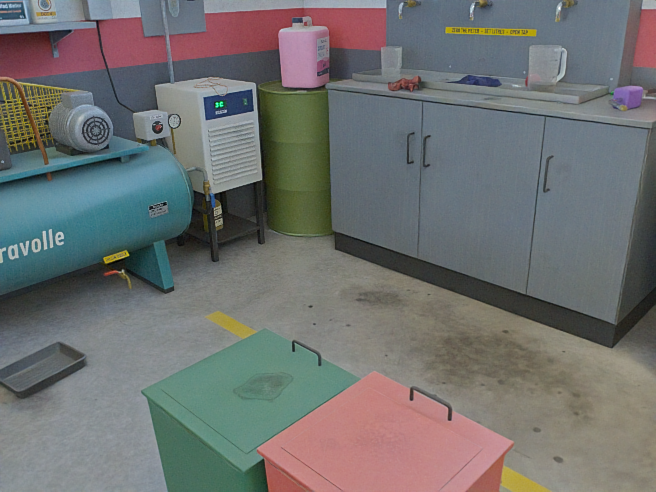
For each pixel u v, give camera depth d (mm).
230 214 3862
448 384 2359
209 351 2617
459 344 2618
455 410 2214
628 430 2093
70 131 2635
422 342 2640
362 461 1185
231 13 3631
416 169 2968
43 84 2972
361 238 3376
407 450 1209
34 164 2597
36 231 2522
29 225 2504
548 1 2762
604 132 2295
